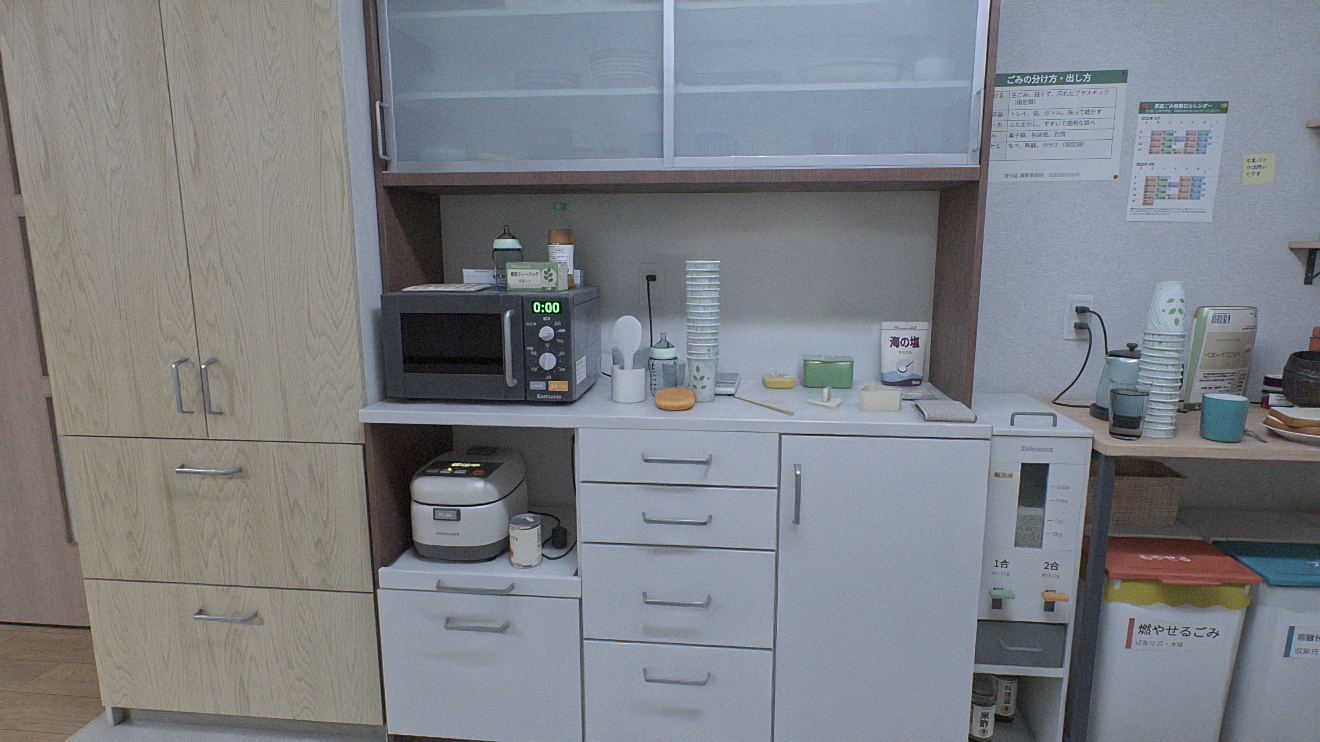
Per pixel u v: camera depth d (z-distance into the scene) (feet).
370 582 5.754
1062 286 6.296
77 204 5.461
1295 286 6.104
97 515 5.908
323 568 5.776
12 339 7.409
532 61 6.365
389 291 5.739
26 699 6.702
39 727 6.315
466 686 5.712
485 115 6.377
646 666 5.521
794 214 6.350
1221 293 6.173
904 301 6.379
